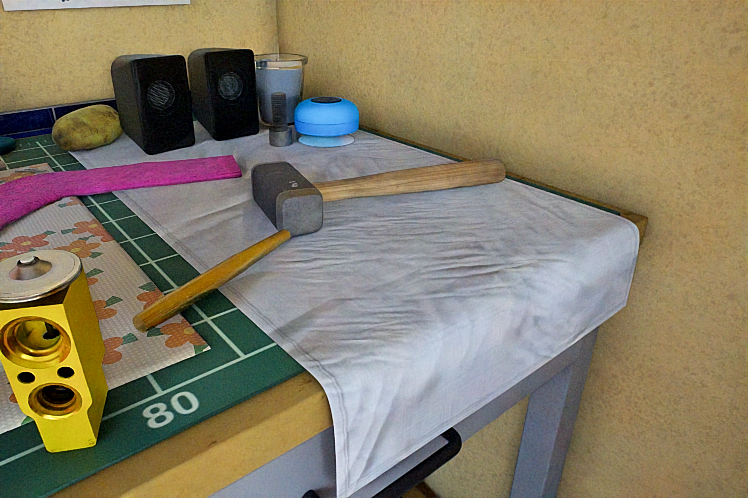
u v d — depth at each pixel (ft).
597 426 2.180
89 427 0.824
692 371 1.809
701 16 1.502
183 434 0.883
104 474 0.809
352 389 1.005
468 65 2.182
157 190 1.830
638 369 1.967
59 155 2.178
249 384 0.979
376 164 2.105
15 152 2.211
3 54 2.371
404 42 2.419
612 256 1.555
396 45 2.462
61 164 2.076
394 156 2.200
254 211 1.679
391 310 1.195
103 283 1.278
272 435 0.934
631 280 1.707
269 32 3.154
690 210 1.674
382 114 2.668
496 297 1.265
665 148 1.681
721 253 1.637
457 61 2.219
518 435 2.553
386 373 1.054
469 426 1.500
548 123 1.976
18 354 0.743
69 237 1.497
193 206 1.709
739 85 1.478
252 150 2.251
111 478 0.802
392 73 2.533
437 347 1.136
